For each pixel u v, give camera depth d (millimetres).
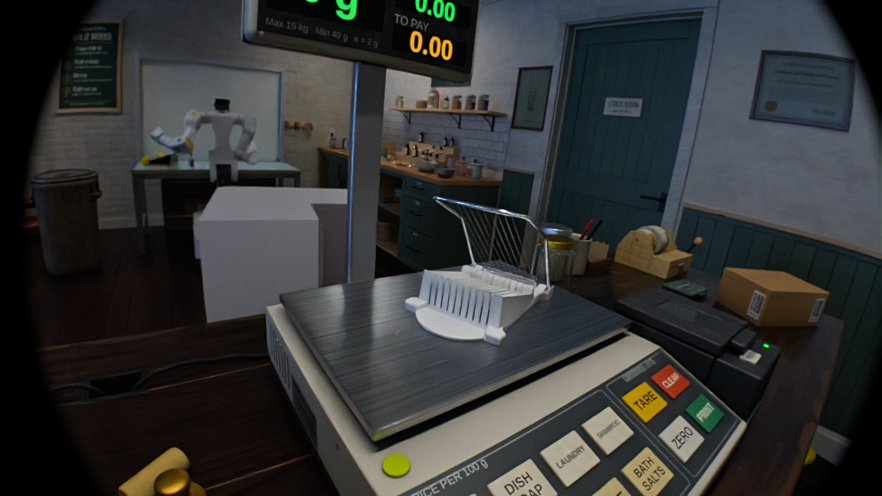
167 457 286
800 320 767
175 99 3378
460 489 231
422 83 3916
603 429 302
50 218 2228
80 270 2460
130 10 3100
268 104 3918
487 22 3103
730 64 1778
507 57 2970
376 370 301
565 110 2704
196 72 3419
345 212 1955
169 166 3103
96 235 2579
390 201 3721
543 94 2725
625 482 268
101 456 289
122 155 3455
